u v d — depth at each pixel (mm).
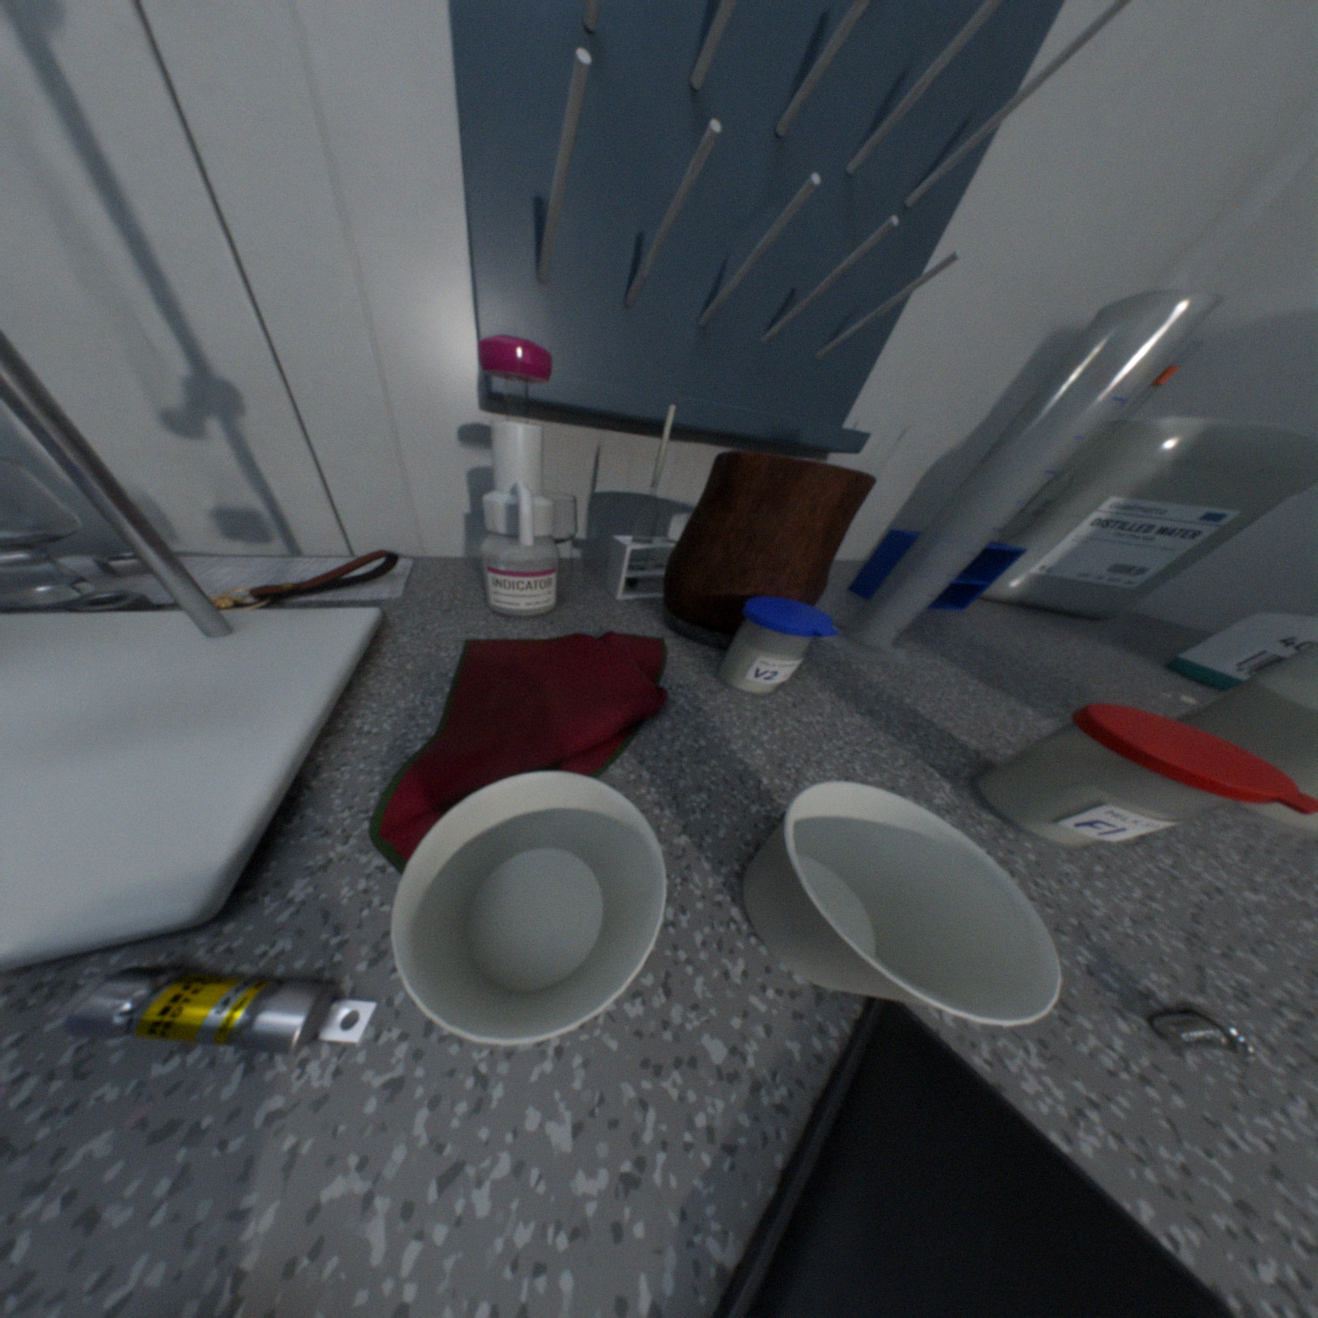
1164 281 522
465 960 95
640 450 461
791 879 94
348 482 388
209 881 101
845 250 372
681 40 257
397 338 324
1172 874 156
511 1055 89
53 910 91
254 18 213
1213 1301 69
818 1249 68
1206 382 514
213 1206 69
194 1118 77
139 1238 65
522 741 164
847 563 655
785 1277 66
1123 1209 77
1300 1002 118
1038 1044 102
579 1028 95
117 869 100
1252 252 475
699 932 117
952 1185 76
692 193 310
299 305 294
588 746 169
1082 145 381
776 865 103
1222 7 340
